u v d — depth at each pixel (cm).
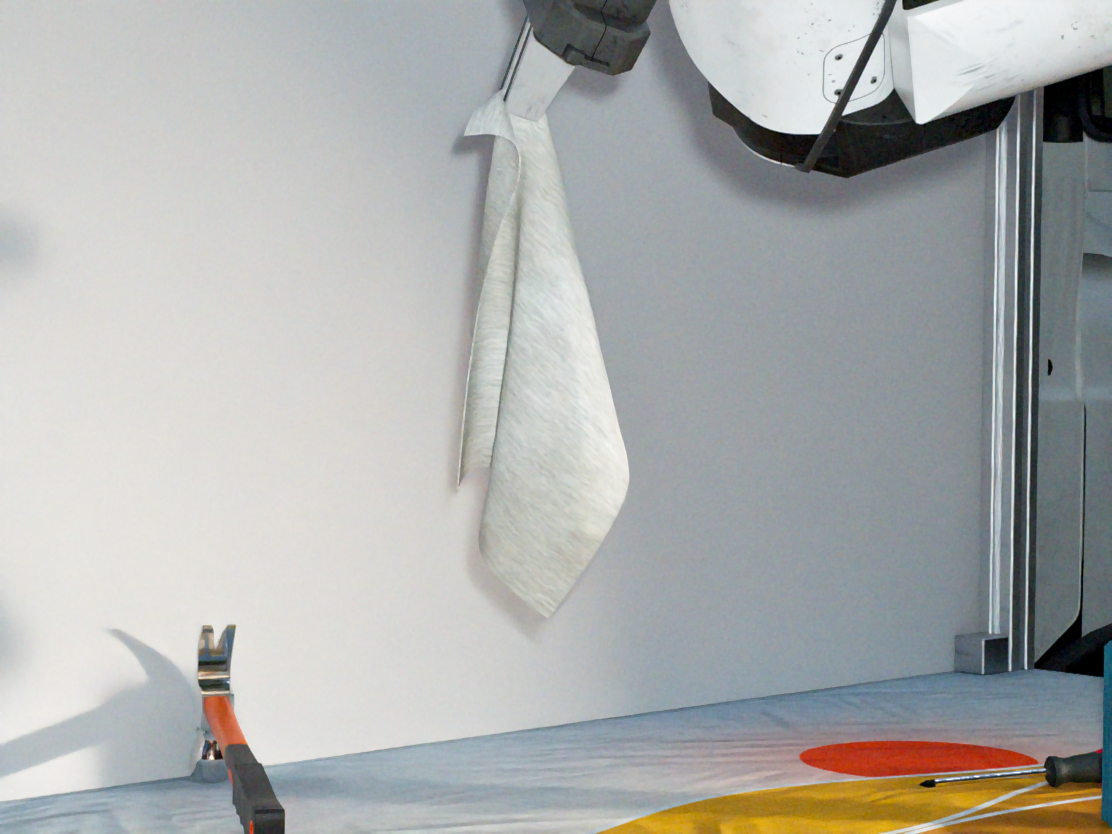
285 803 197.2
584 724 234.7
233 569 210.0
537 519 143.6
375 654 219.9
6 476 196.0
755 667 250.6
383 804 197.1
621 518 238.2
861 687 258.5
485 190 226.0
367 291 217.9
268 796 179.2
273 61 210.7
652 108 238.9
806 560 254.8
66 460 199.3
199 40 206.0
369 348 218.3
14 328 196.0
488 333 149.8
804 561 254.6
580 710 235.7
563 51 137.9
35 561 197.9
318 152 214.0
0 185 194.7
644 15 139.3
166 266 204.7
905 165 262.4
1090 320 299.3
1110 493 300.8
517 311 144.9
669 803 198.4
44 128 197.0
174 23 204.4
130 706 204.0
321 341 214.9
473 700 227.2
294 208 212.6
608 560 237.3
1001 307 270.7
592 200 234.4
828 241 255.2
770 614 251.7
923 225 264.5
